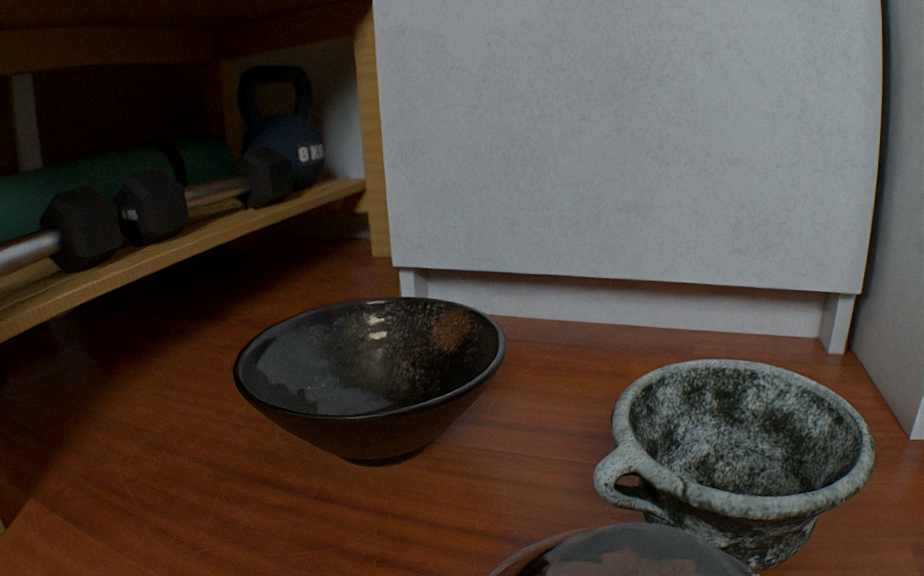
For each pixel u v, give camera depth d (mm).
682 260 506
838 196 435
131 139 849
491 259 571
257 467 390
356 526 330
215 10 734
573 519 327
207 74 919
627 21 449
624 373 503
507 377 511
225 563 295
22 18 491
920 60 330
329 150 1029
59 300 393
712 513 219
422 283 656
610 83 473
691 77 447
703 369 333
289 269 890
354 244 1023
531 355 551
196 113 993
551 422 435
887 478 313
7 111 608
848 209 435
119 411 466
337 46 951
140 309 741
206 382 522
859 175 421
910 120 363
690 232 495
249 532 322
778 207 458
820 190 439
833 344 495
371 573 292
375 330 481
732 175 464
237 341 618
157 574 281
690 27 432
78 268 457
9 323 346
